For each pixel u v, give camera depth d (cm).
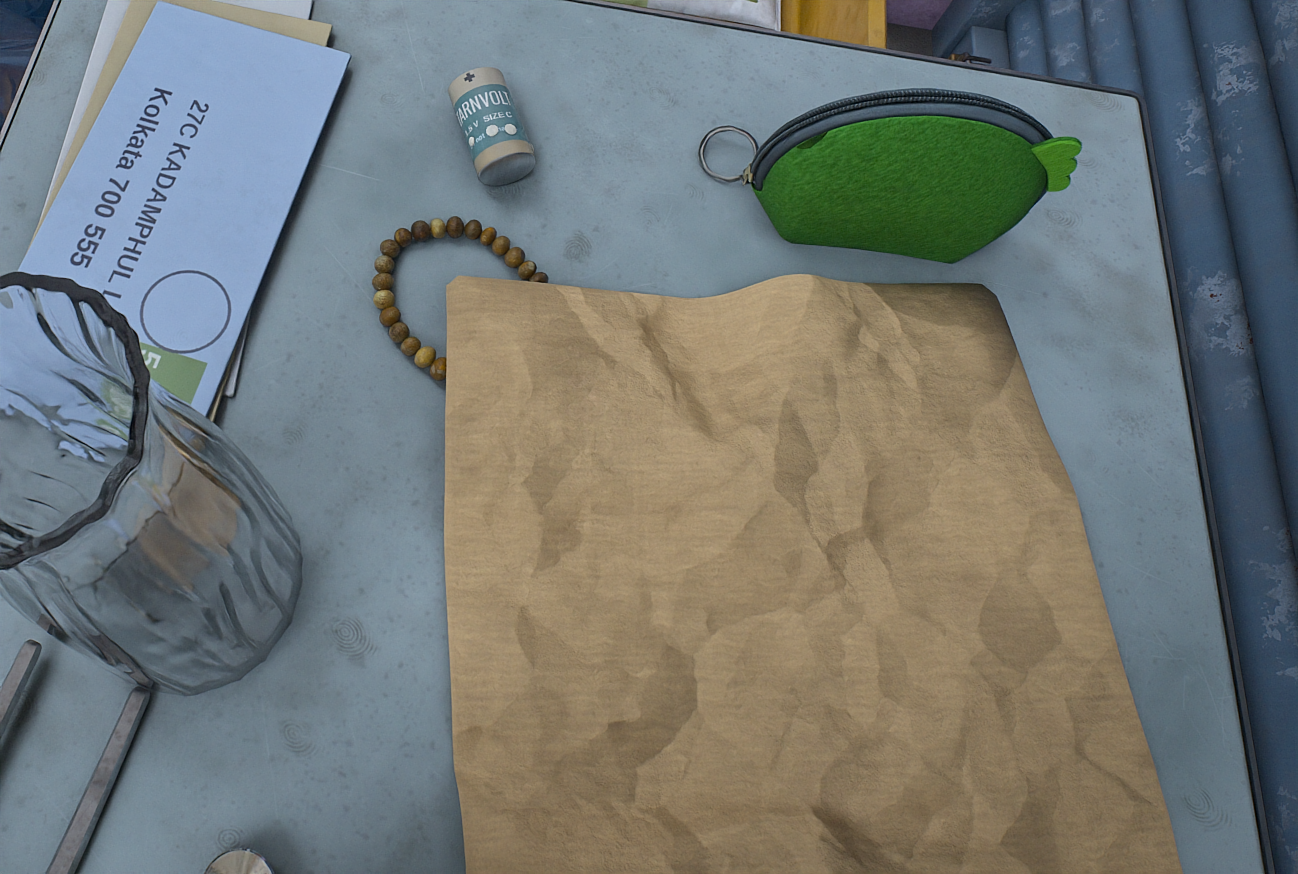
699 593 46.2
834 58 59.5
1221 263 98.8
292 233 53.4
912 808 42.6
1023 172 48.7
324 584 45.9
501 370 48.4
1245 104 98.6
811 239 53.6
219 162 54.0
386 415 49.4
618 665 44.5
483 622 45.0
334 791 42.4
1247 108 98.4
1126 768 43.5
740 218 54.8
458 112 55.0
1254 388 92.8
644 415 47.9
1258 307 91.8
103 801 41.5
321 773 42.7
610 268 53.2
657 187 55.4
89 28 58.4
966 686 44.4
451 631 44.8
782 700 44.2
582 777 42.8
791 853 41.1
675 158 56.2
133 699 43.0
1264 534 88.1
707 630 45.5
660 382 48.9
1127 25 120.0
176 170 53.7
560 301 50.4
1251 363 93.7
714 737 43.4
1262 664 84.9
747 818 42.0
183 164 53.8
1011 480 48.0
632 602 46.0
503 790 41.9
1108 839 42.6
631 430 47.5
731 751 43.2
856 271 53.7
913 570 46.9
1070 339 52.5
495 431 47.3
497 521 46.6
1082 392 51.2
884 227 51.7
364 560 46.4
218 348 49.6
